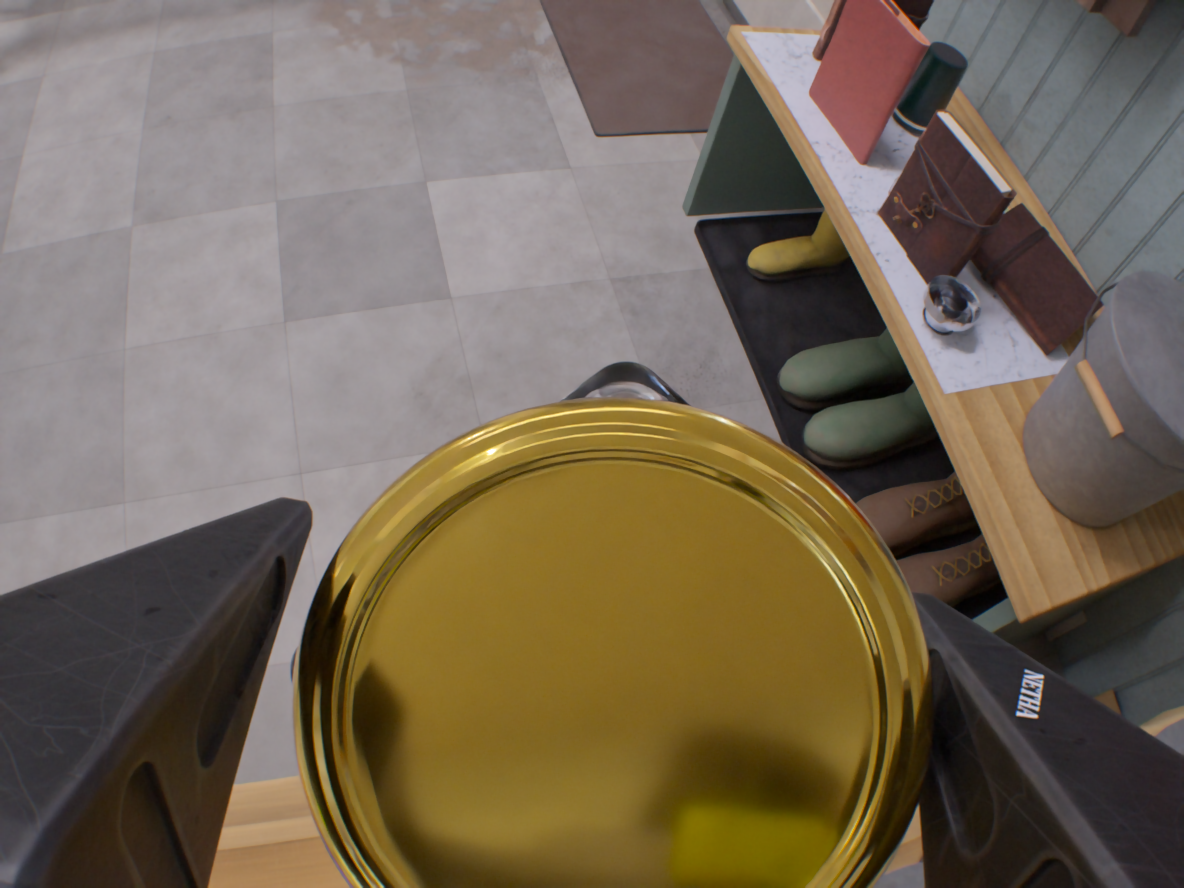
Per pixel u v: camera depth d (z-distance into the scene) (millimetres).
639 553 82
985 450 1002
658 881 76
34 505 1219
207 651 63
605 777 79
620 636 81
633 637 81
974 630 89
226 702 71
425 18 1954
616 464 84
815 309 1672
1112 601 1247
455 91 1828
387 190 1651
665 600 82
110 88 1700
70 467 1263
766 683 80
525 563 83
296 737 81
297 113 1726
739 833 77
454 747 80
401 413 1417
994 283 1116
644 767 79
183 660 59
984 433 1014
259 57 1806
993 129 1347
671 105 1904
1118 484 869
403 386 1442
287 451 1349
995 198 954
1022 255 1123
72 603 61
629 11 2079
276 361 1425
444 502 83
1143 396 767
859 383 1516
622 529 83
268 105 1728
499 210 1668
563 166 1757
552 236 1656
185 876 61
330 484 1335
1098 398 810
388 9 1956
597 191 1736
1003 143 1333
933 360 1055
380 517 84
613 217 1707
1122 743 67
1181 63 931
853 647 80
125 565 70
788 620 81
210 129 1670
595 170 1766
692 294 1641
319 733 79
